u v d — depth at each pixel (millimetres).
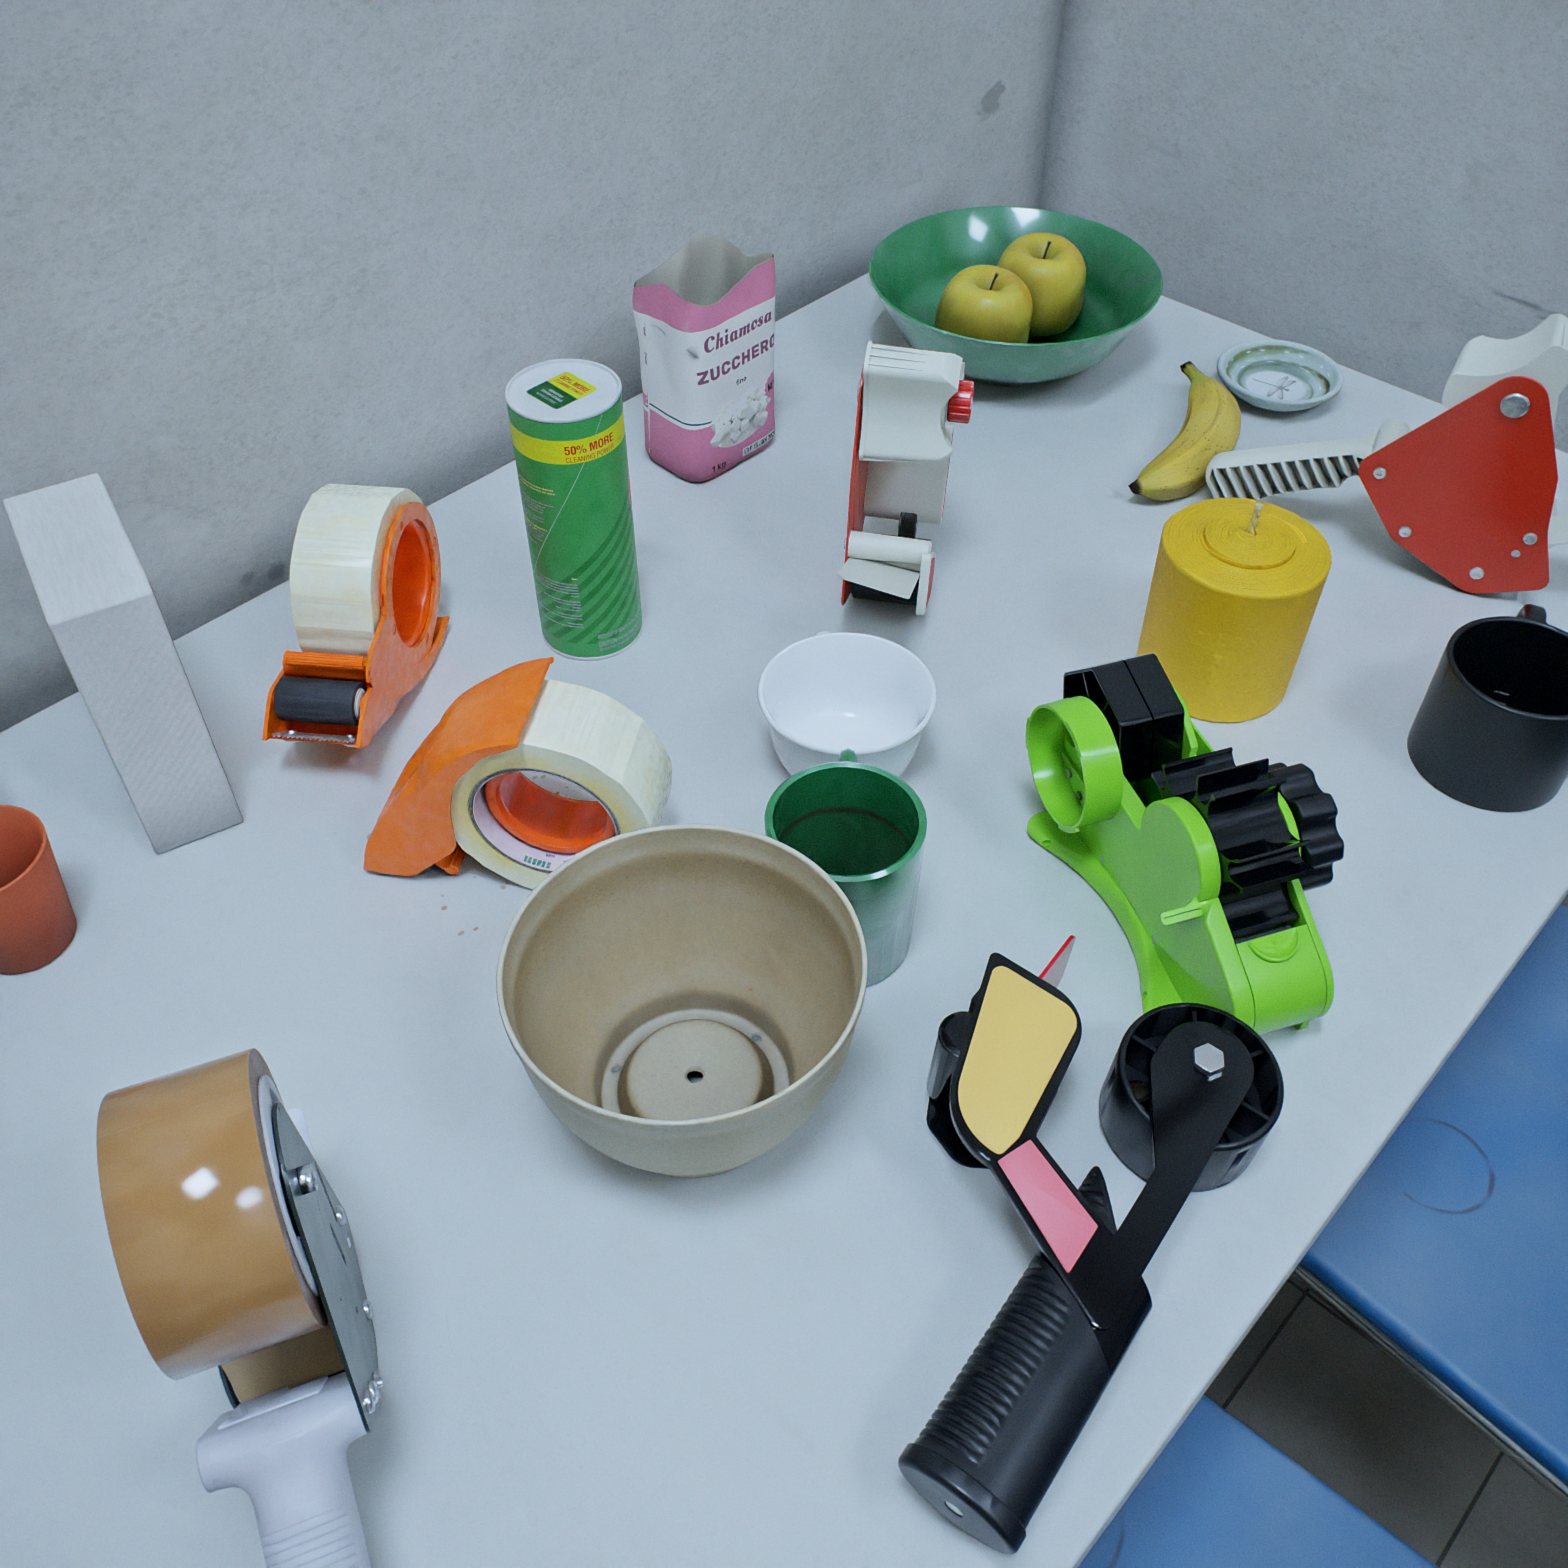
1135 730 761
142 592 712
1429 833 825
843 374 1176
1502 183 1169
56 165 769
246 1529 571
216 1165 474
